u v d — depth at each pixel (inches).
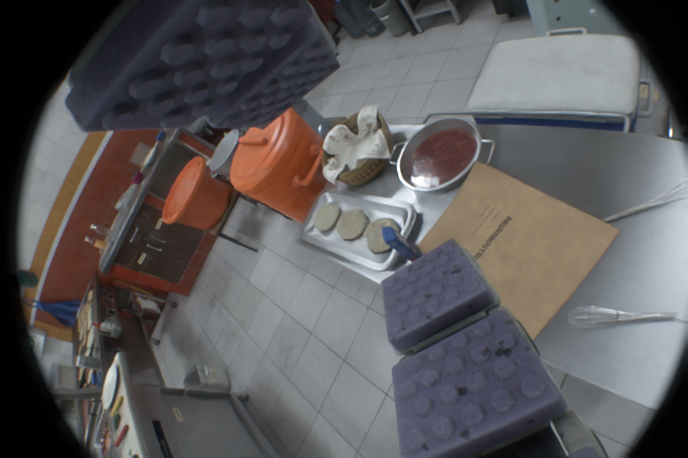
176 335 119.39
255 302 93.38
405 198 27.50
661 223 14.90
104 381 54.49
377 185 30.41
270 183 36.27
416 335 2.25
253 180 35.83
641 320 14.08
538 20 45.78
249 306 94.56
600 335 15.13
